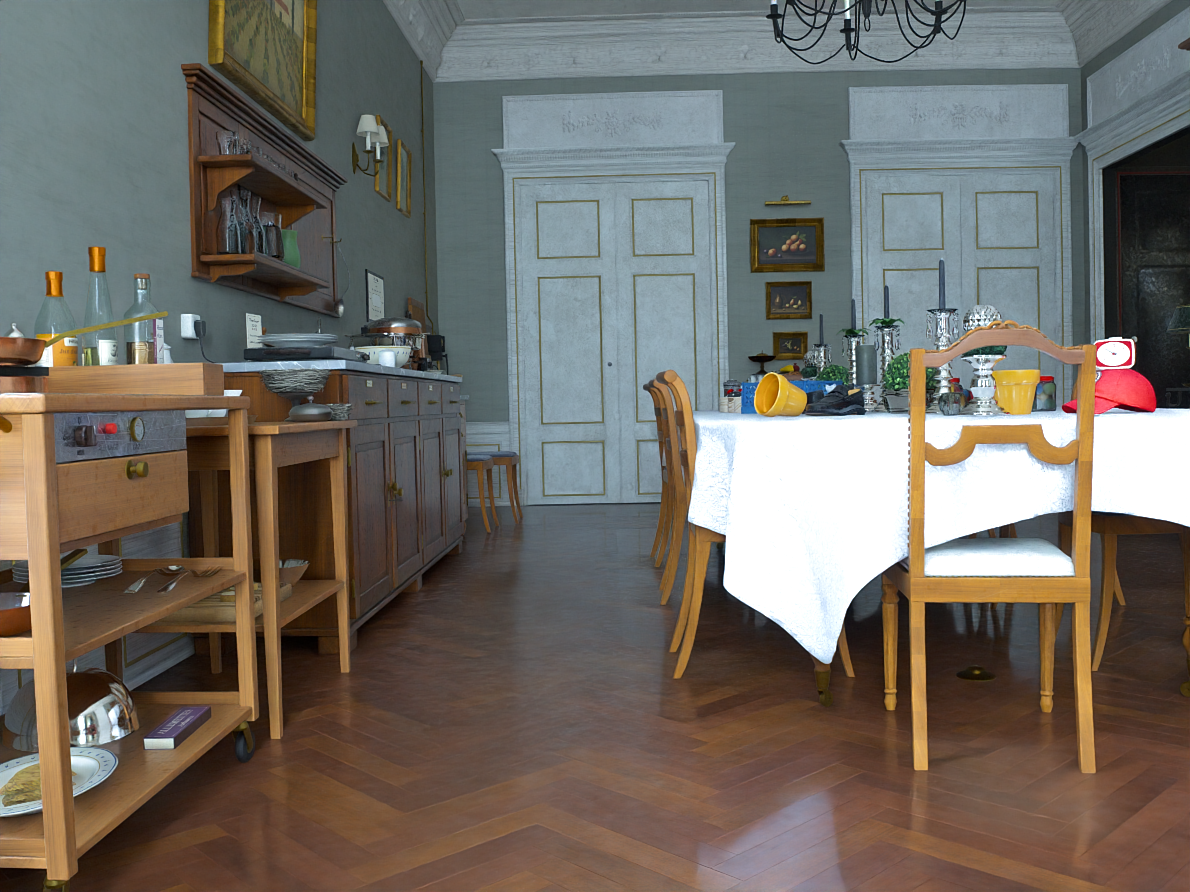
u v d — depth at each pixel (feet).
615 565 17.324
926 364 7.391
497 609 13.810
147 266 10.799
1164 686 9.386
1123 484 7.520
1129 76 24.282
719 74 27.318
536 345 27.715
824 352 17.458
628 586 15.324
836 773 7.472
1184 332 20.898
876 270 27.422
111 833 6.606
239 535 7.820
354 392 11.695
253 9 13.805
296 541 11.410
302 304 15.772
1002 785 7.131
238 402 7.654
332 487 10.551
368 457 12.296
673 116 27.342
